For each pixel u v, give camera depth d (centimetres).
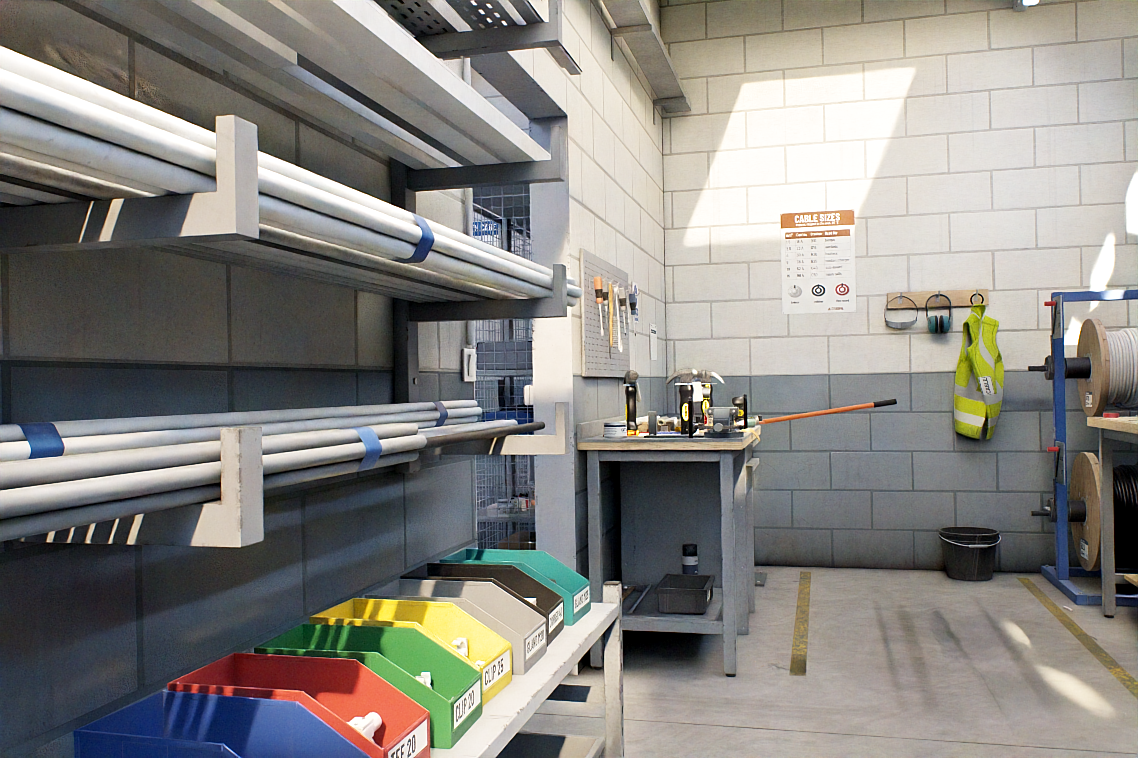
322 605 186.5
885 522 577.5
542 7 346.3
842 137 583.6
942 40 570.0
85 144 80.1
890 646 409.4
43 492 73.1
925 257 572.2
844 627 442.2
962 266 567.3
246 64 147.1
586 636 202.0
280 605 172.4
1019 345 559.8
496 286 189.2
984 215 564.4
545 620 188.9
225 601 156.6
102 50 131.7
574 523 376.4
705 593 381.9
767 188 594.3
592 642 205.9
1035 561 557.5
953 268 568.5
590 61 418.4
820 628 441.2
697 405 604.6
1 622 113.9
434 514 241.3
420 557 232.3
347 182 199.9
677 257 607.7
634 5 433.8
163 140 87.6
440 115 178.6
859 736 306.4
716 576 435.4
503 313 213.7
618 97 476.3
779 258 592.5
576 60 393.9
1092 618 450.8
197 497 92.7
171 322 144.7
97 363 130.0
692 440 370.9
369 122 187.3
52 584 121.6
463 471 261.6
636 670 381.3
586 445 381.1
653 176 574.2
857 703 337.8
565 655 188.0
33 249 100.8
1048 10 556.2
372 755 122.4
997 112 562.7
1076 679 360.3
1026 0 524.9
